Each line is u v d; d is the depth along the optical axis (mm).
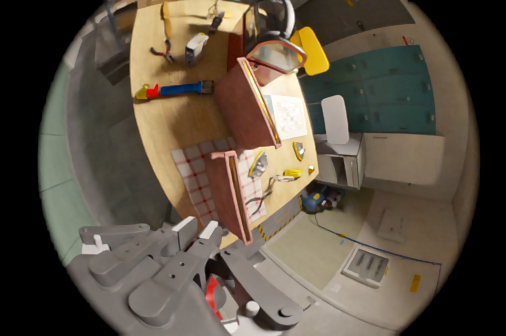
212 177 269
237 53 283
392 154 889
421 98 367
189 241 86
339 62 948
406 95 512
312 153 646
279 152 509
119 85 474
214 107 349
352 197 1677
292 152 553
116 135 551
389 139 875
